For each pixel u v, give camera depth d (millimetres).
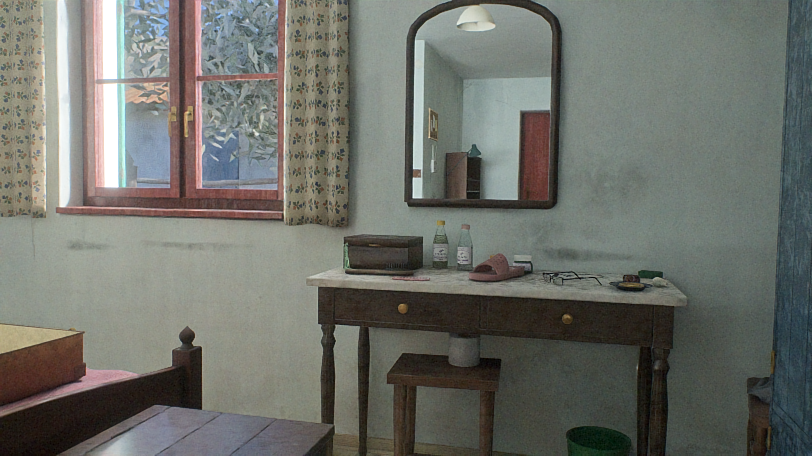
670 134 2252
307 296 2626
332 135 2490
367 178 2538
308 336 2634
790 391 1417
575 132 2332
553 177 2325
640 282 2085
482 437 2075
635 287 1871
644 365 2243
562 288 1933
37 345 1606
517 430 2439
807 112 1362
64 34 2907
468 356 2193
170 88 2865
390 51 2488
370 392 2579
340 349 2602
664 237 2275
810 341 1310
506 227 2411
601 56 2297
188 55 2835
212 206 2869
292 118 2518
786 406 1442
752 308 2216
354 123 2540
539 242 2384
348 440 2597
